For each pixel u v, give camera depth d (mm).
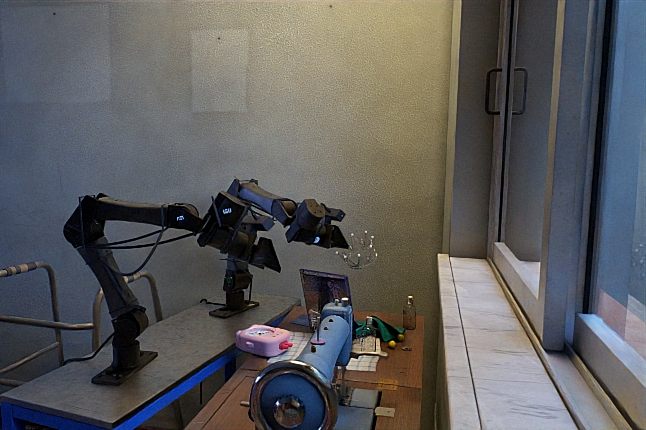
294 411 720
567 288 676
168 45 2097
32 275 2350
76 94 2207
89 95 2194
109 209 1228
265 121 2047
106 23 2143
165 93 2122
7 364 2431
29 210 2317
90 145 2219
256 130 2059
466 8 1244
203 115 2098
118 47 2144
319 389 732
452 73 1649
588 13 672
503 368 626
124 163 2195
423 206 1955
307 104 2005
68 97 2216
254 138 2064
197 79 2087
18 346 2408
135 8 2110
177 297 2210
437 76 1895
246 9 2015
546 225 691
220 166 2107
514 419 504
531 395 556
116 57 2150
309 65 1988
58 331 2180
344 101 1975
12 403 1141
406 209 1970
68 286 2317
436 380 2005
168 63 2106
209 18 2050
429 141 1925
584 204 661
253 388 752
